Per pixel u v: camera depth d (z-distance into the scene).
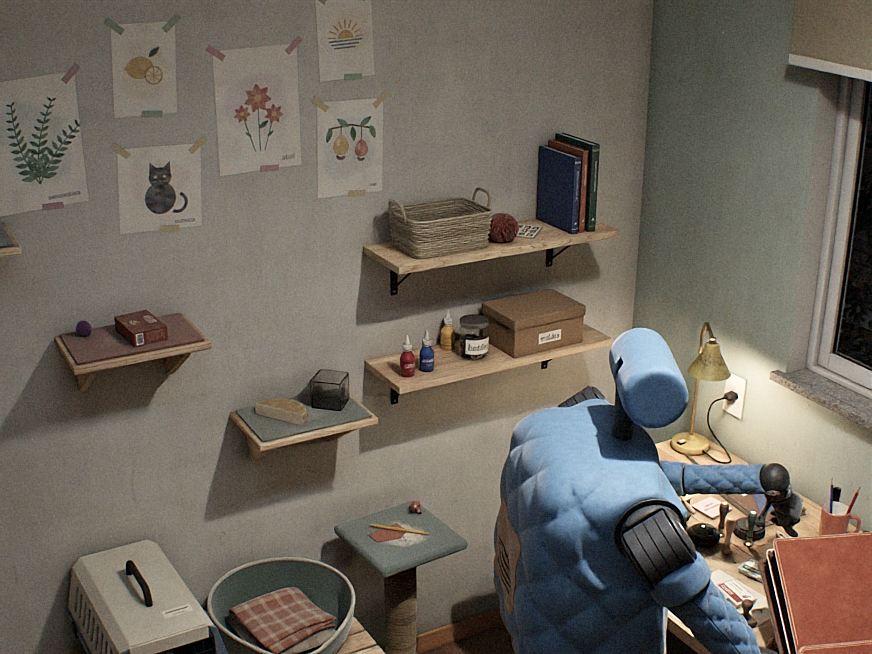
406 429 3.126
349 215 2.814
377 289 2.928
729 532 2.600
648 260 3.308
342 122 2.718
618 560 1.894
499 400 3.261
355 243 2.849
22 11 2.250
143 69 2.427
